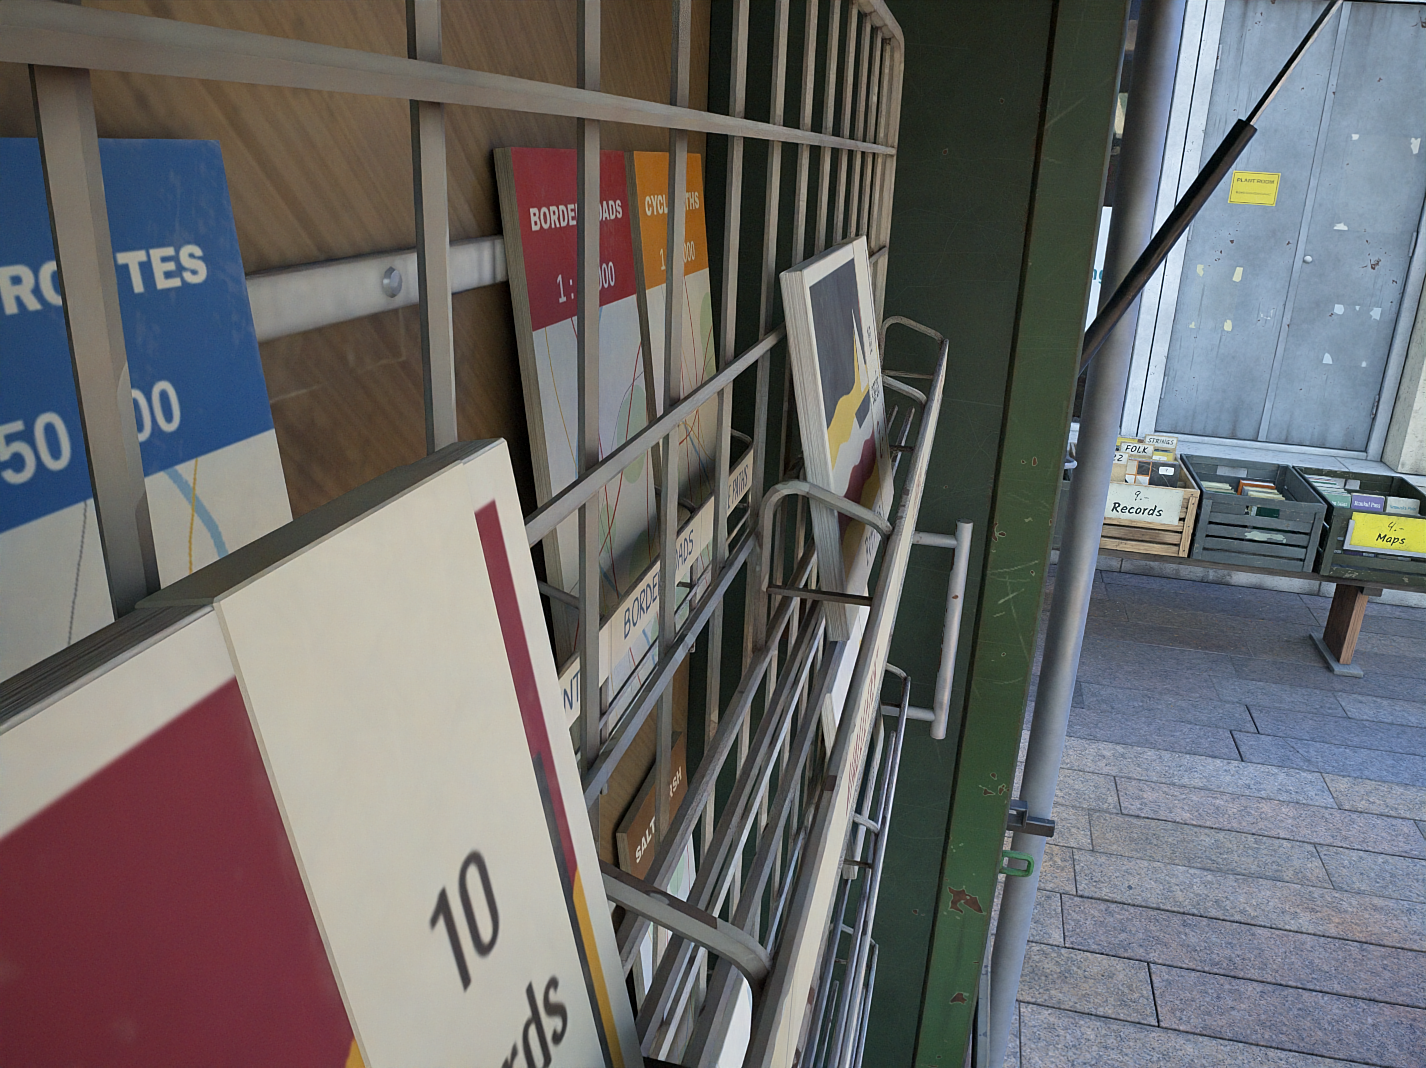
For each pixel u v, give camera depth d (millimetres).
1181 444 4888
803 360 278
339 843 75
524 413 409
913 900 755
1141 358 4861
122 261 191
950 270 608
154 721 60
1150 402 4915
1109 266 1075
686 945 186
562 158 390
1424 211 4374
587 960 115
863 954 421
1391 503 3954
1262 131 4456
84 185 63
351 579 78
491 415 380
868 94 588
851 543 316
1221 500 3846
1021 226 590
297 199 257
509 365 390
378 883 79
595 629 172
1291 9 4279
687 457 559
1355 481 4599
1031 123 572
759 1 586
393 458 317
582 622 172
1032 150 576
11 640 169
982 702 689
